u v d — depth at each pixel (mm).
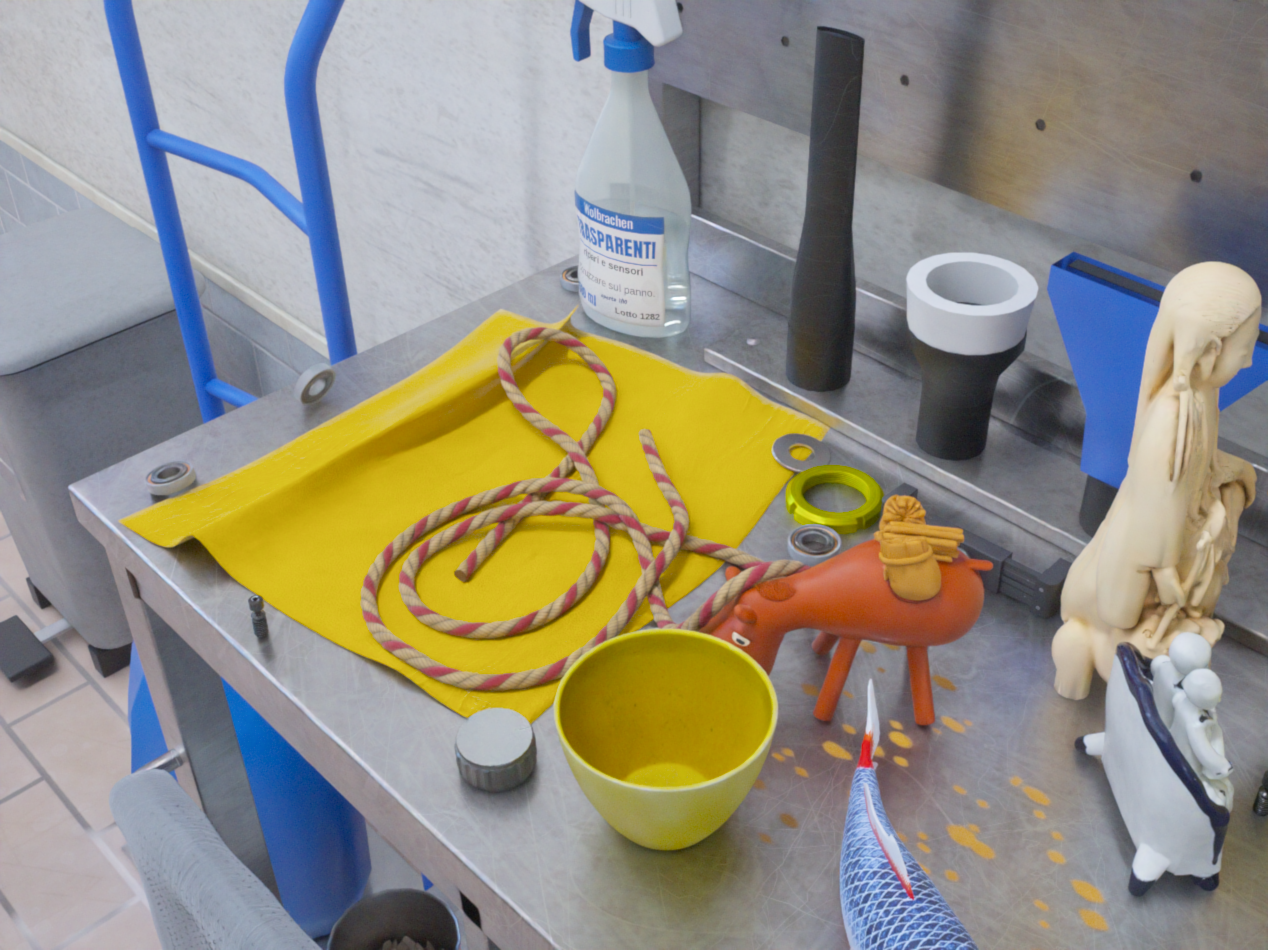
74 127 2105
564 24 1186
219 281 1928
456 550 847
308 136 1111
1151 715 614
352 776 731
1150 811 626
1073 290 776
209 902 924
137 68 1304
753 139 1081
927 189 979
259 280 1850
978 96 861
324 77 1509
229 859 954
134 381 1782
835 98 849
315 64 1086
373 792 717
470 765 690
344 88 1489
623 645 682
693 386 976
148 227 2035
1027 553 835
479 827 681
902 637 697
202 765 1035
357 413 965
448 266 1488
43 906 1683
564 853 668
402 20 1357
